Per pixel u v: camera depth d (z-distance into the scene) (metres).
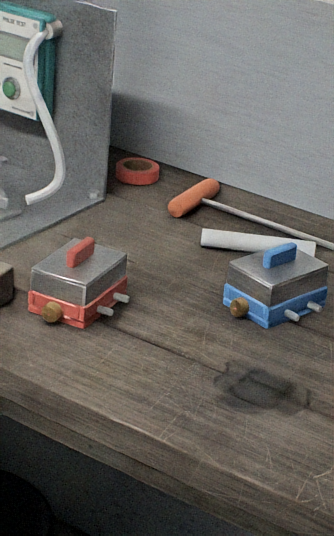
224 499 1.310
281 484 1.278
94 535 2.380
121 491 2.302
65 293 1.520
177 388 1.425
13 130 1.915
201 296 1.623
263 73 1.861
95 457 1.447
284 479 1.286
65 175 1.884
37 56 1.795
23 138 1.908
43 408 1.420
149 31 1.951
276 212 1.872
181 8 1.905
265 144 1.898
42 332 1.512
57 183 1.810
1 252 1.690
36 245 1.716
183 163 1.994
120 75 2.009
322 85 1.812
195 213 1.847
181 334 1.533
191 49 1.918
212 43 1.894
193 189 1.852
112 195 1.883
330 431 1.370
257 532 1.344
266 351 1.512
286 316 1.568
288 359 1.500
